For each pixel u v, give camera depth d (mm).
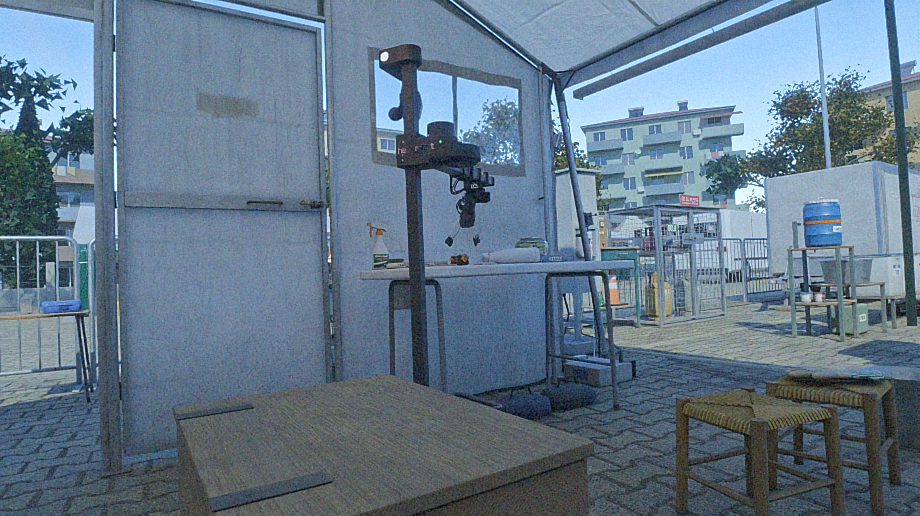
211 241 2216
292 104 2434
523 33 3074
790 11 2198
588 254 3388
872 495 1375
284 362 2359
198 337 2170
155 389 2074
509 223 3137
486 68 3097
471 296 2948
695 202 6182
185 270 2156
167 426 2090
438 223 2846
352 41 2617
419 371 1531
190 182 2182
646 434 2156
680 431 1441
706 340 4662
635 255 5814
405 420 816
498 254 2312
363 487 561
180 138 2168
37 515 1578
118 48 2032
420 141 1519
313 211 2439
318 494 547
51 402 3178
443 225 2866
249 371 2273
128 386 1999
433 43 2886
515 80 3196
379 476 591
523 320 3130
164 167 2130
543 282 3272
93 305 3752
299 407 925
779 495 1215
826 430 1292
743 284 8671
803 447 1902
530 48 3178
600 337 3431
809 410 1280
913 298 1872
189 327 2153
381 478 584
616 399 2533
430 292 2793
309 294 2438
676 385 3004
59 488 1799
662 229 6263
